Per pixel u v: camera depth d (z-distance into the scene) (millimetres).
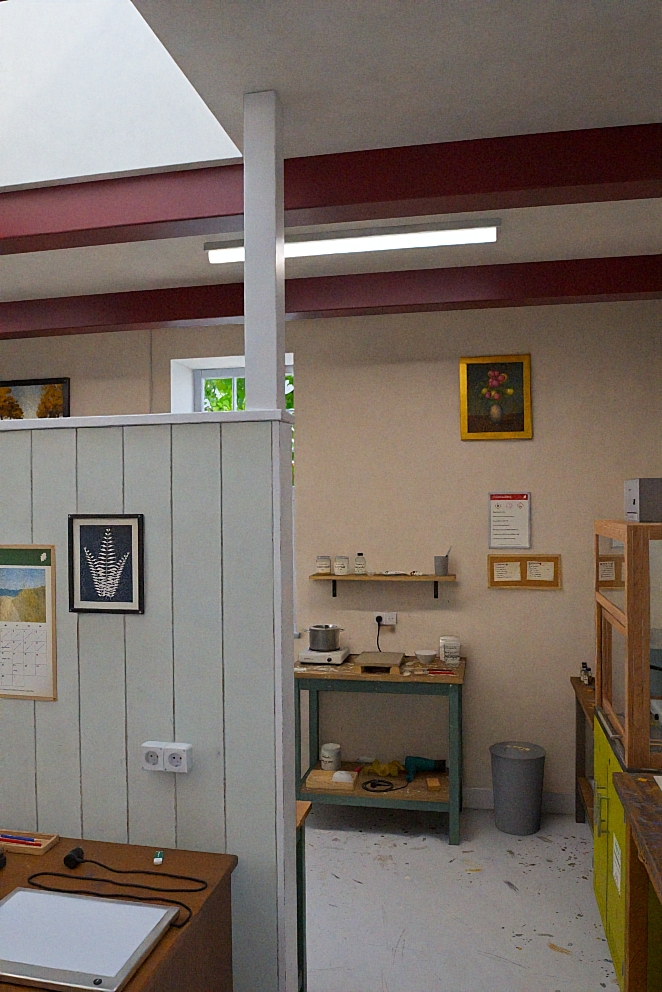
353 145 2373
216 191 2511
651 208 2889
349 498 4589
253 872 2023
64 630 2144
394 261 3540
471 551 4436
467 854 3819
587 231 3145
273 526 2013
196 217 2526
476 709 4424
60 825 2145
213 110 2146
